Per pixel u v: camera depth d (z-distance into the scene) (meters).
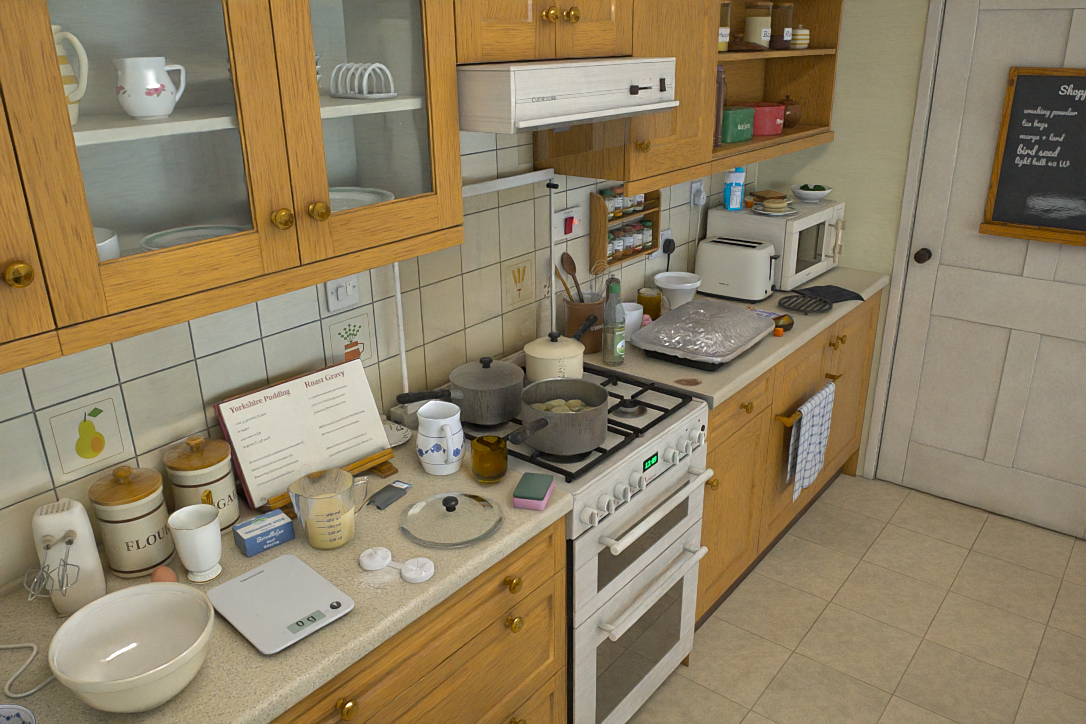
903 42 2.949
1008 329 3.026
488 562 1.529
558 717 1.921
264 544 1.529
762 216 2.951
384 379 2.030
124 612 1.258
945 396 3.245
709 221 3.094
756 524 2.690
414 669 1.460
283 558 1.481
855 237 3.272
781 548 3.072
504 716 1.732
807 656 2.535
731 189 3.037
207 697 1.190
